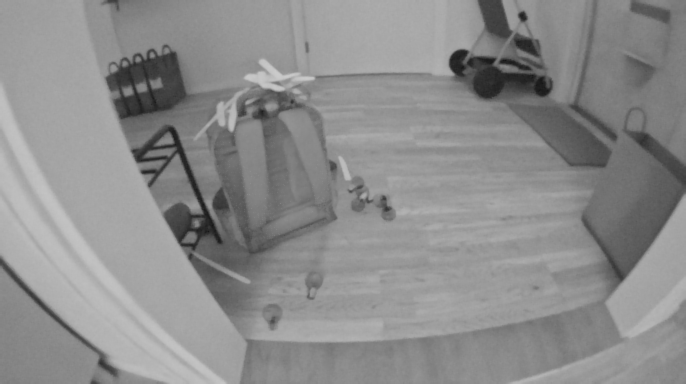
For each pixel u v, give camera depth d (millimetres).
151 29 1836
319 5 1822
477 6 1759
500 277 687
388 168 1117
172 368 399
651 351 395
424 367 527
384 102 1665
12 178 145
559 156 1130
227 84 2173
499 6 1403
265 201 630
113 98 1855
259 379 524
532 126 1354
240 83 2173
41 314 317
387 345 579
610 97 1266
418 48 2005
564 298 599
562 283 635
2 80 108
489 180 1019
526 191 953
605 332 486
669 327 417
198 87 2175
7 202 160
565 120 1430
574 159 1088
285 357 566
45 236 189
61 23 155
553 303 595
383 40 1979
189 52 1994
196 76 2126
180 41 1930
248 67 2104
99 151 232
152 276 311
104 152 240
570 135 1282
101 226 233
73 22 170
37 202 172
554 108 1570
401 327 614
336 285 720
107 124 242
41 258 206
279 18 1874
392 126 1404
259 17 1862
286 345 592
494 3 1435
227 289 719
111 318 287
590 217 751
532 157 1131
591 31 1289
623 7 940
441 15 1822
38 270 261
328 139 1333
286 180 734
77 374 360
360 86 1927
